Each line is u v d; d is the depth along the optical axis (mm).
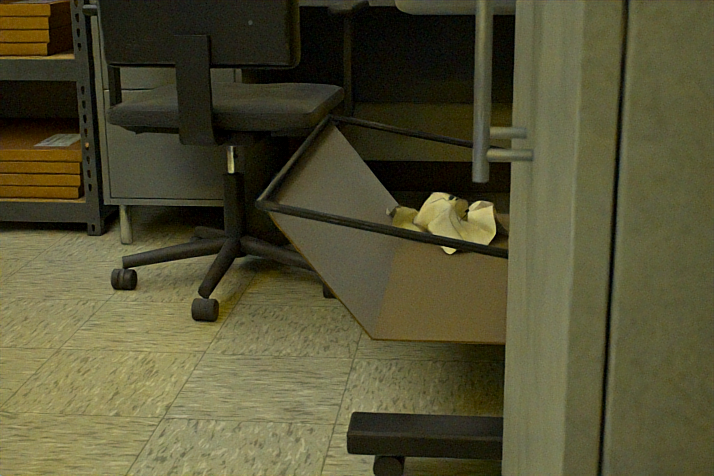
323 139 2261
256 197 3499
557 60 589
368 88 3444
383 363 2138
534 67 807
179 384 2047
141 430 1858
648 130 471
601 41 465
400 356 2173
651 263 487
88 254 2889
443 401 1962
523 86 975
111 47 2263
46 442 1817
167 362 2153
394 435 1625
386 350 2205
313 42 3423
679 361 497
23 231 3121
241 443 1807
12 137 3238
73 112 3615
